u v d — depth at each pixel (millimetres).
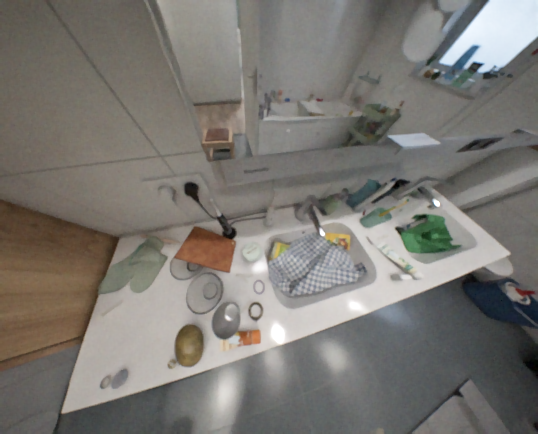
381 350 945
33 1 107
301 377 861
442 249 583
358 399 811
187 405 775
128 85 172
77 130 198
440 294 1162
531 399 804
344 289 456
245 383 837
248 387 828
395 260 479
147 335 353
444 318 1061
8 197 261
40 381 687
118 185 305
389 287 442
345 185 575
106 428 708
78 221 379
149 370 317
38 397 666
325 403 799
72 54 139
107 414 736
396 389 837
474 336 997
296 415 770
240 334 347
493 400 806
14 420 579
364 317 1055
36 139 194
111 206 359
